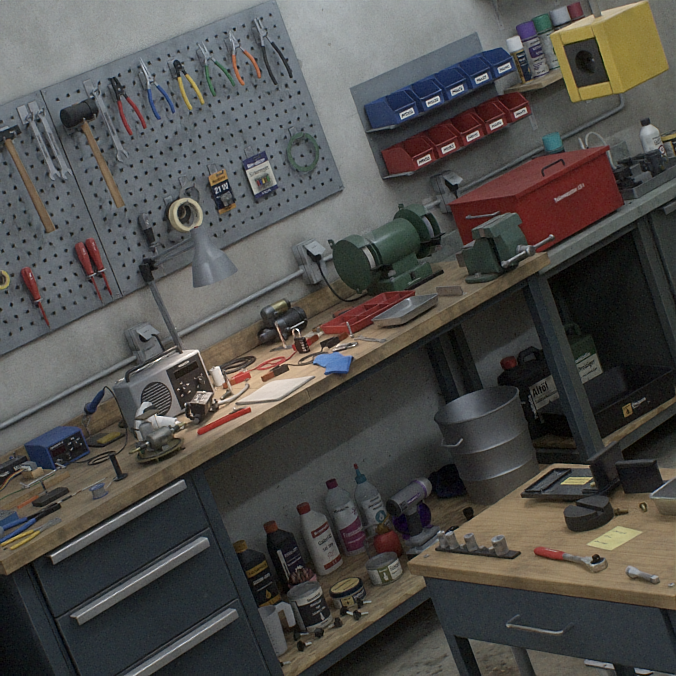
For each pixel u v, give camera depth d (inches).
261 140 214.40
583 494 128.76
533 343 241.36
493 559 125.60
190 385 193.31
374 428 224.06
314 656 186.01
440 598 130.01
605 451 128.45
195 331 208.29
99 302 200.00
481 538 130.46
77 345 198.70
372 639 204.84
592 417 216.64
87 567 169.26
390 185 227.08
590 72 99.64
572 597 117.48
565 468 135.11
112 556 170.95
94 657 169.36
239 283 212.33
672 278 225.26
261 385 192.54
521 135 241.40
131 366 202.85
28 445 190.33
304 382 185.95
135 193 203.38
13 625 175.25
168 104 206.53
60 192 197.49
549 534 126.37
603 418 219.37
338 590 196.24
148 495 173.62
